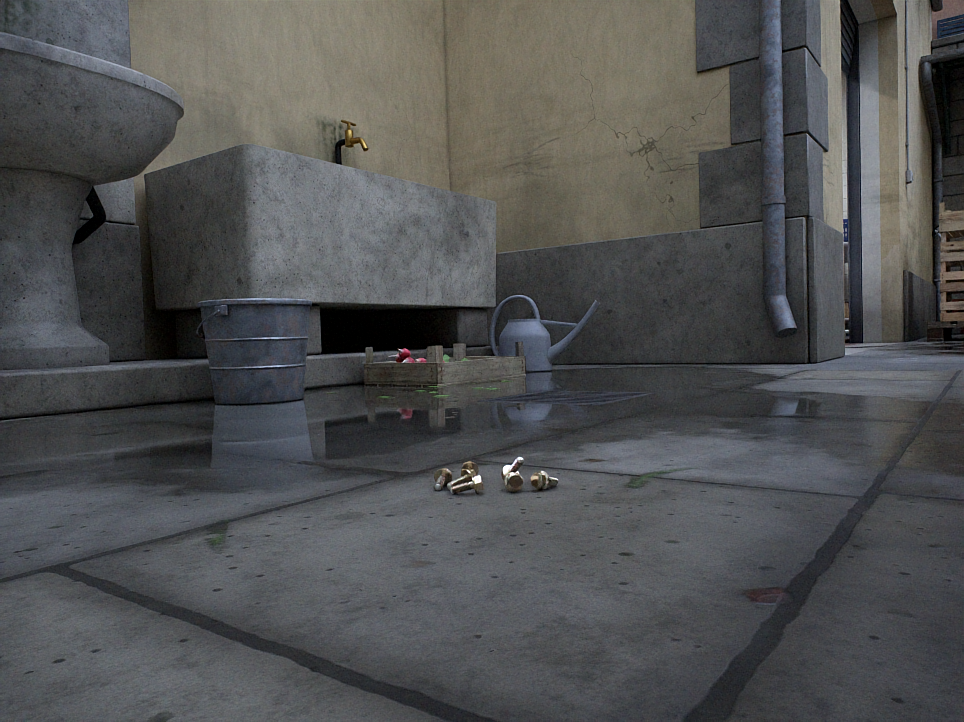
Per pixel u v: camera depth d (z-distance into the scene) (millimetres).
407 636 334
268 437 1060
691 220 2911
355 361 2258
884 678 280
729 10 2771
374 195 2362
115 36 2134
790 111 2658
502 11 3404
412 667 302
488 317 3501
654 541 472
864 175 5346
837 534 475
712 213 2847
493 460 801
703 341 2875
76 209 1767
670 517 532
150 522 567
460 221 2742
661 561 431
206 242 2104
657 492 616
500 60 3424
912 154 6062
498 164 3459
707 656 304
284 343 1667
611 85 3091
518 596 381
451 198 2694
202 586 412
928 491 588
